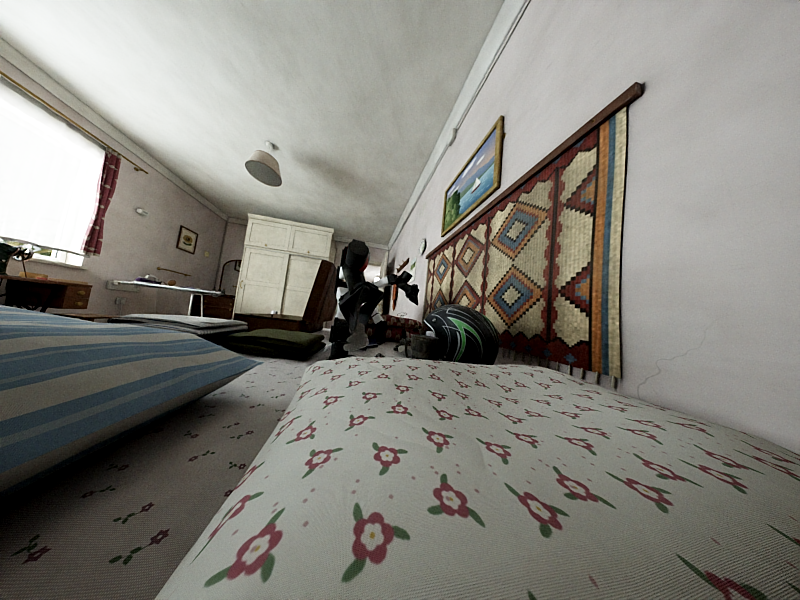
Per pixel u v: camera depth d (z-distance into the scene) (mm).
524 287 661
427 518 63
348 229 3546
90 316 1646
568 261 527
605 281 440
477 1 878
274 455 112
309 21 1001
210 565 55
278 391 347
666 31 386
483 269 899
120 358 173
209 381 238
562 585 51
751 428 259
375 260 4112
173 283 2149
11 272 1377
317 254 3178
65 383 133
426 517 63
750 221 278
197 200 2894
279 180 1877
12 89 1255
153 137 1875
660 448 121
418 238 2069
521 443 119
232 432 223
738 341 276
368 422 125
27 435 109
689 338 319
